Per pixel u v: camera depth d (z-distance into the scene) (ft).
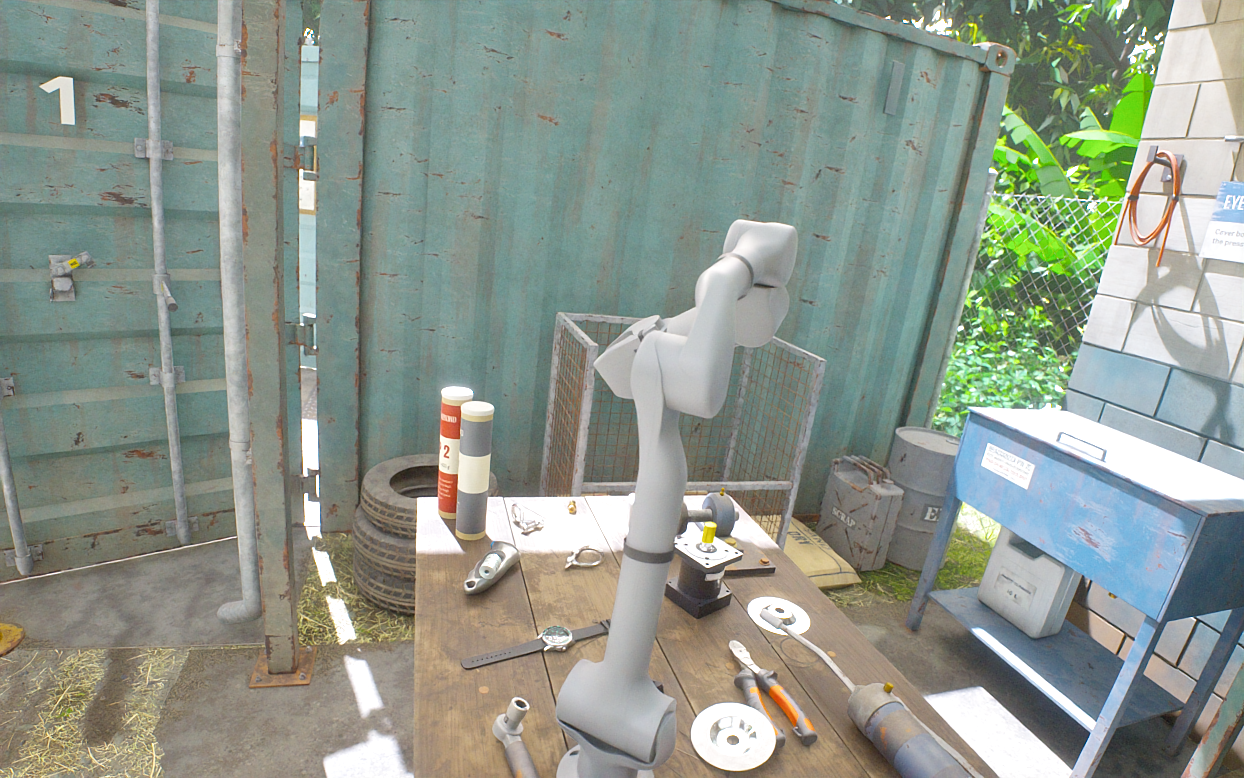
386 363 8.251
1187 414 6.909
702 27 7.978
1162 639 7.033
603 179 8.269
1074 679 6.578
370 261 7.901
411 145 7.507
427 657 2.696
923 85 9.079
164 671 5.891
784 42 8.431
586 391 6.895
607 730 1.994
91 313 6.434
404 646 6.768
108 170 6.157
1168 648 6.959
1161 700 6.338
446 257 8.121
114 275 6.512
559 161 8.067
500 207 8.130
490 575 3.164
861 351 10.254
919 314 10.397
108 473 7.069
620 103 8.014
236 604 6.317
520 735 2.327
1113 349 7.797
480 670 2.666
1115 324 7.756
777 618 3.030
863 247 9.751
